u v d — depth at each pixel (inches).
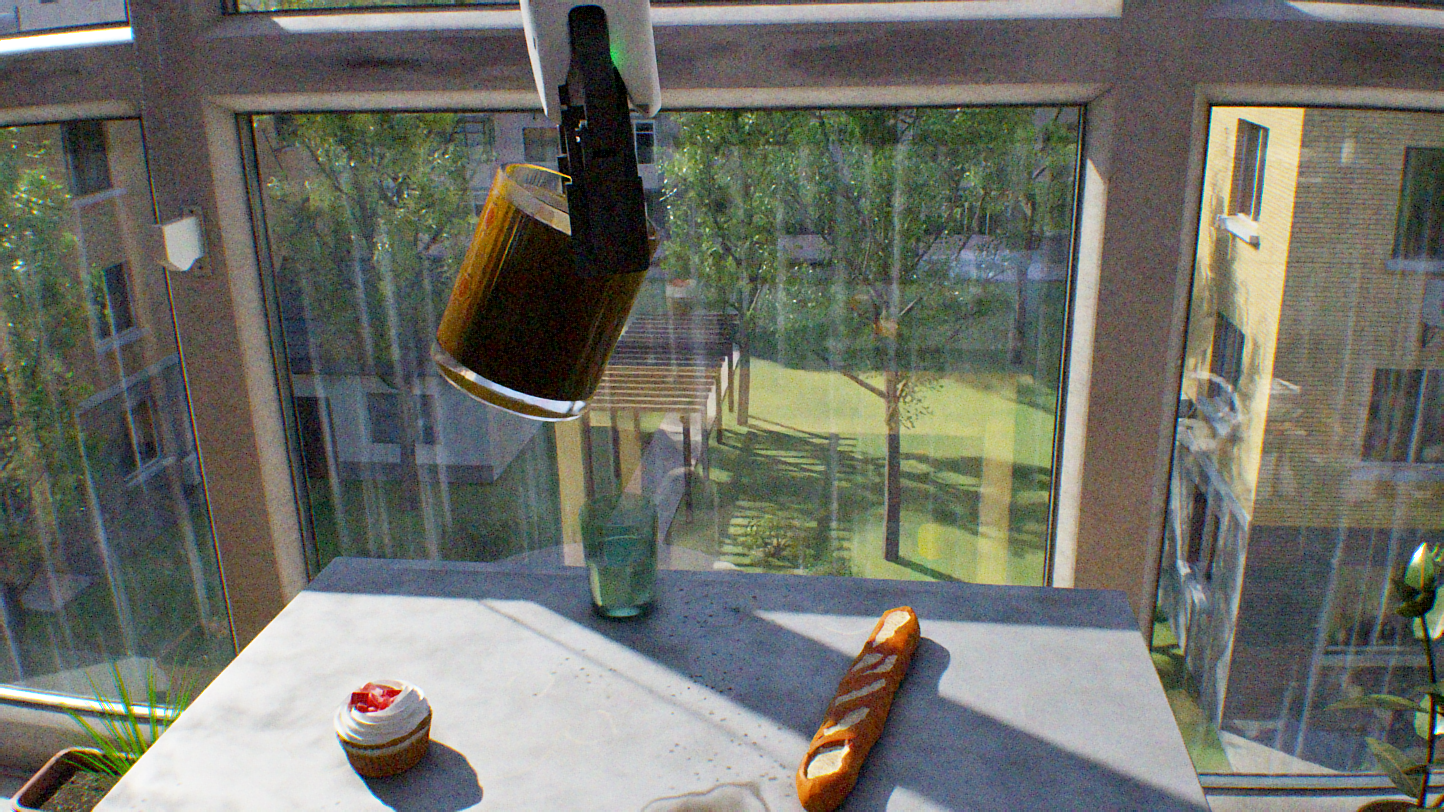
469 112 50.29
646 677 34.99
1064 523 52.50
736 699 33.78
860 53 46.30
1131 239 47.32
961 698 33.62
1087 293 48.72
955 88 46.41
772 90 47.33
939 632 37.14
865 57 46.33
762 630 37.45
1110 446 50.36
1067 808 28.93
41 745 64.70
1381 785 55.64
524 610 39.07
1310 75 44.33
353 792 30.11
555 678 35.07
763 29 46.48
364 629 38.14
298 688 34.85
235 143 51.99
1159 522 52.05
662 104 48.83
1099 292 48.20
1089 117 46.90
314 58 49.26
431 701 34.07
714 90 47.60
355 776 30.75
